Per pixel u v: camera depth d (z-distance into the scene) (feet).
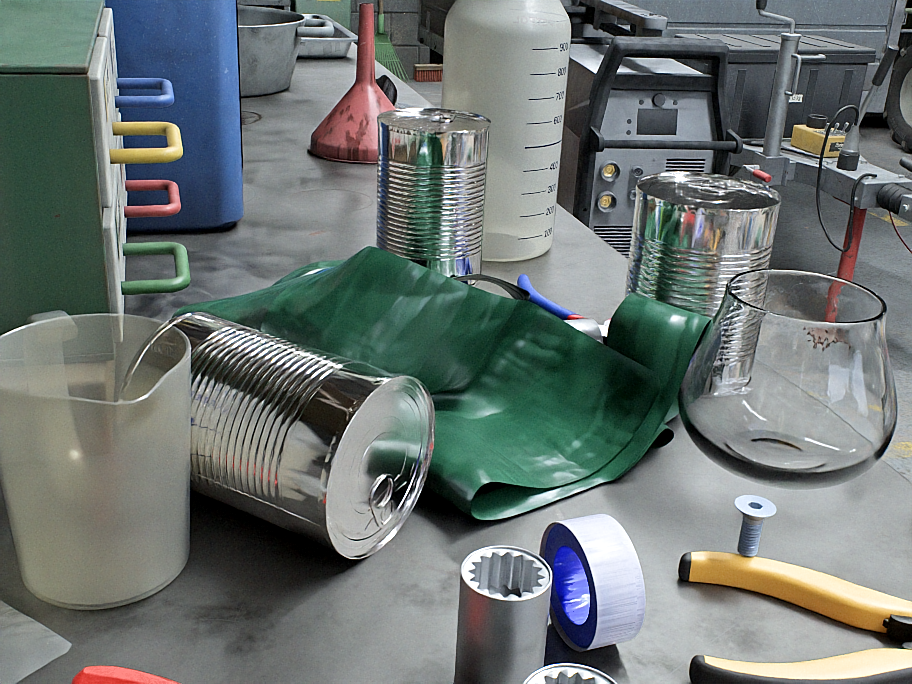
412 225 2.249
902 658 1.203
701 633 1.283
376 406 1.331
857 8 11.534
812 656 1.254
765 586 1.354
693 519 1.518
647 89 7.105
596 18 8.413
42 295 1.542
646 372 1.652
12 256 1.509
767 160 9.574
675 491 1.587
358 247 2.582
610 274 2.485
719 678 1.171
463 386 1.755
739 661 1.187
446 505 1.521
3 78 1.413
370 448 1.344
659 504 1.551
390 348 1.527
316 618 1.274
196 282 2.307
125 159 1.608
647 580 1.377
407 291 1.521
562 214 2.932
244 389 1.350
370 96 3.394
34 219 1.497
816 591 1.322
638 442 1.619
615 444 1.632
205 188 2.571
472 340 1.649
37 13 1.908
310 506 1.287
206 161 2.545
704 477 1.630
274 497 1.320
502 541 1.444
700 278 1.766
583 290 2.376
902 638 1.280
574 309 2.264
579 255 2.605
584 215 7.279
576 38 8.696
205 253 2.487
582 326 1.926
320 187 3.072
